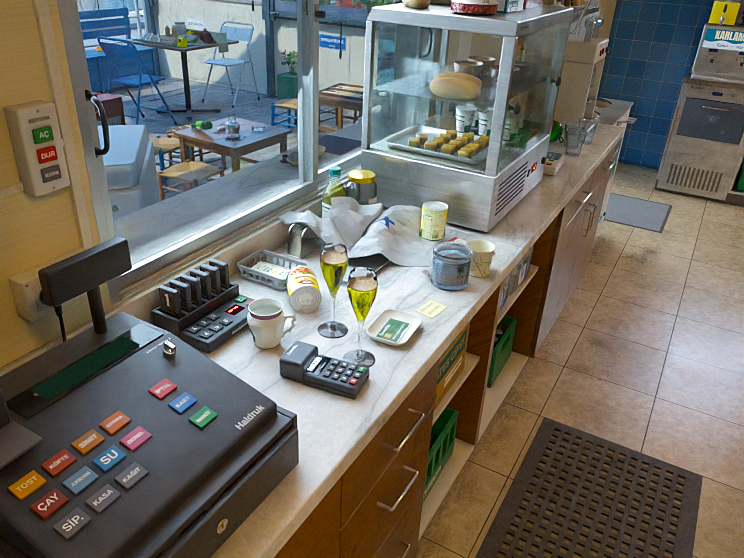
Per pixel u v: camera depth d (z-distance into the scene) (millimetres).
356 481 1236
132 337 1055
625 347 3054
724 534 2092
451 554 1981
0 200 1020
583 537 2058
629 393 2738
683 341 3123
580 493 2211
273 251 1771
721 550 2035
